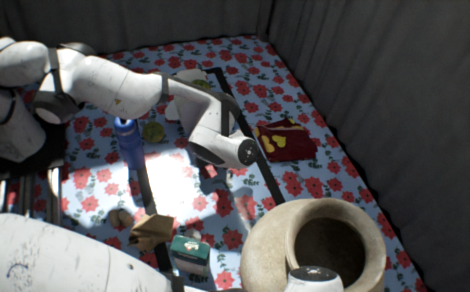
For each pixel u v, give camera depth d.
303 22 1.218
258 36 1.549
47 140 0.946
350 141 1.103
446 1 0.591
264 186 0.996
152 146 1.042
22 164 0.874
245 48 1.482
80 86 0.576
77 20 1.157
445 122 0.694
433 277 0.800
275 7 1.386
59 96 0.577
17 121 0.800
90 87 0.578
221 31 1.522
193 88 0.713
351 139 1.096
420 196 0.821
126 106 0.618
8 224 0.179
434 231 0.775
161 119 1.125
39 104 0.575
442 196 0.751
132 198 0.910
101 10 1.165
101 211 0.869
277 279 0.556
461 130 0.649
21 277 0.161
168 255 0.817
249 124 1.160
